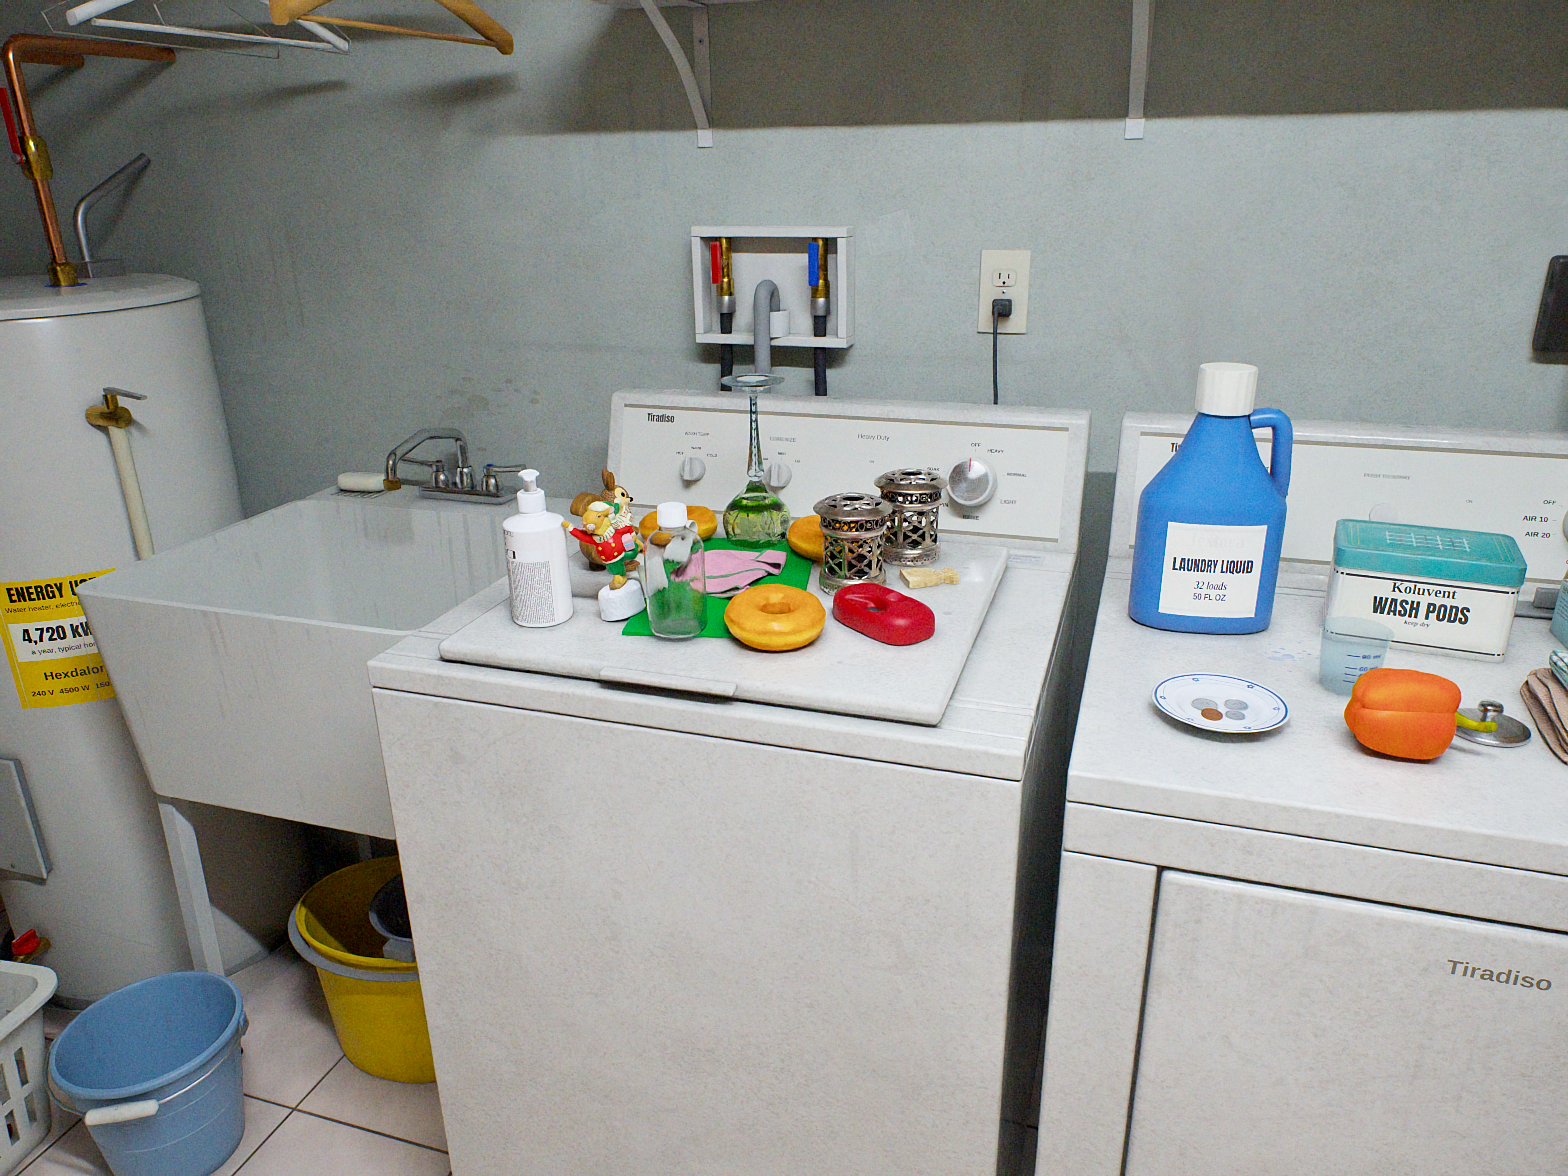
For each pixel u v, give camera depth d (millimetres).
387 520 1909
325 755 1510
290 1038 1923
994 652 1171
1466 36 1330
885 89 1551
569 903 1202
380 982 1735
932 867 1042
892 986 1105
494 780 1174
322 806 1555
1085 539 1684
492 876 1223
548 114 1714
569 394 1870
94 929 1901
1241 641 1188
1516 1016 891
